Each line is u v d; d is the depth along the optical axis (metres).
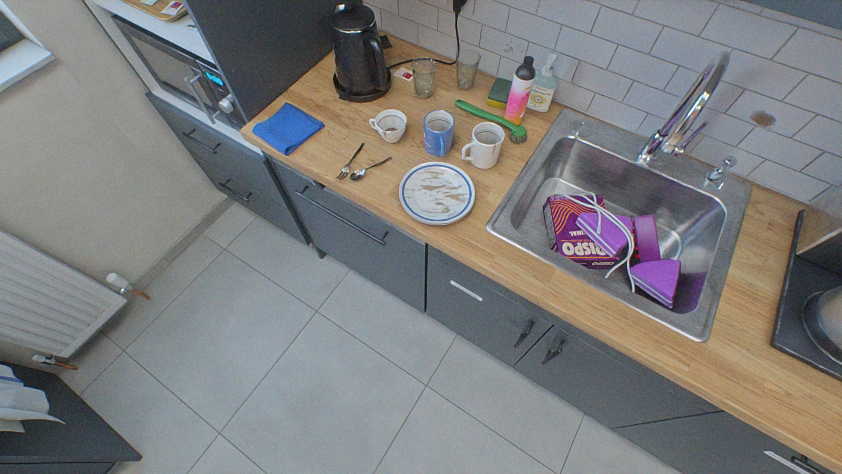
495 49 1.197
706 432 1.038
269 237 2.025
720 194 1.037
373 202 1.032
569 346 1.108
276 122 1.160
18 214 1.309
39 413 1.152
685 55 0.928
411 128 1.159
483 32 1.176
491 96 1.177
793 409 0.786
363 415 1.617
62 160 1.343
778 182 1.028
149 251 1.820
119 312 1.831
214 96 1.234
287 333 1.783
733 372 0.821
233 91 1.078
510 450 1.553
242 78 1.082
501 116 1.181
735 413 0.807
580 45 1.046
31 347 1.462
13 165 1.235
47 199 1.361
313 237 1.732
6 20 1.149
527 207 1.217
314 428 1.594
